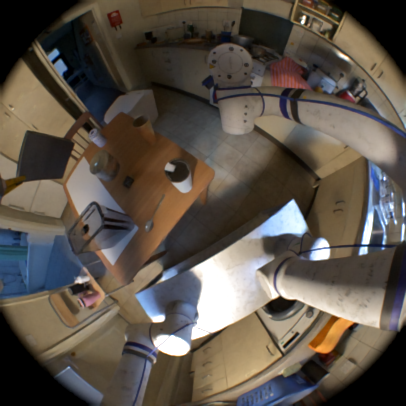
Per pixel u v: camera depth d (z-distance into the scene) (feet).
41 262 3.039
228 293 2.051
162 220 1.862
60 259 3.792
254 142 4.932
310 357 0.698
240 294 2.039
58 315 1.012
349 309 0.234
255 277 2.107
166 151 2.104
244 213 4.329
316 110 0.575
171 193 1.946
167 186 1.970
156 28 2.235
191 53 2.931
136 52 3.489
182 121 5.197
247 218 4.292
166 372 1.814
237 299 2.017
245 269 2.148
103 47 2.339
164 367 2.060
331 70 1.546
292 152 4.538
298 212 2.355
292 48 1.849
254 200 4.419
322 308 0.463
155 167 2.043
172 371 1.852
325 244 1.322
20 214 1.590
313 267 0.751
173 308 1.812
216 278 2.122
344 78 1.378
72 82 7.024
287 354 0.899
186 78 4.298
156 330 1.233
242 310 1.955
